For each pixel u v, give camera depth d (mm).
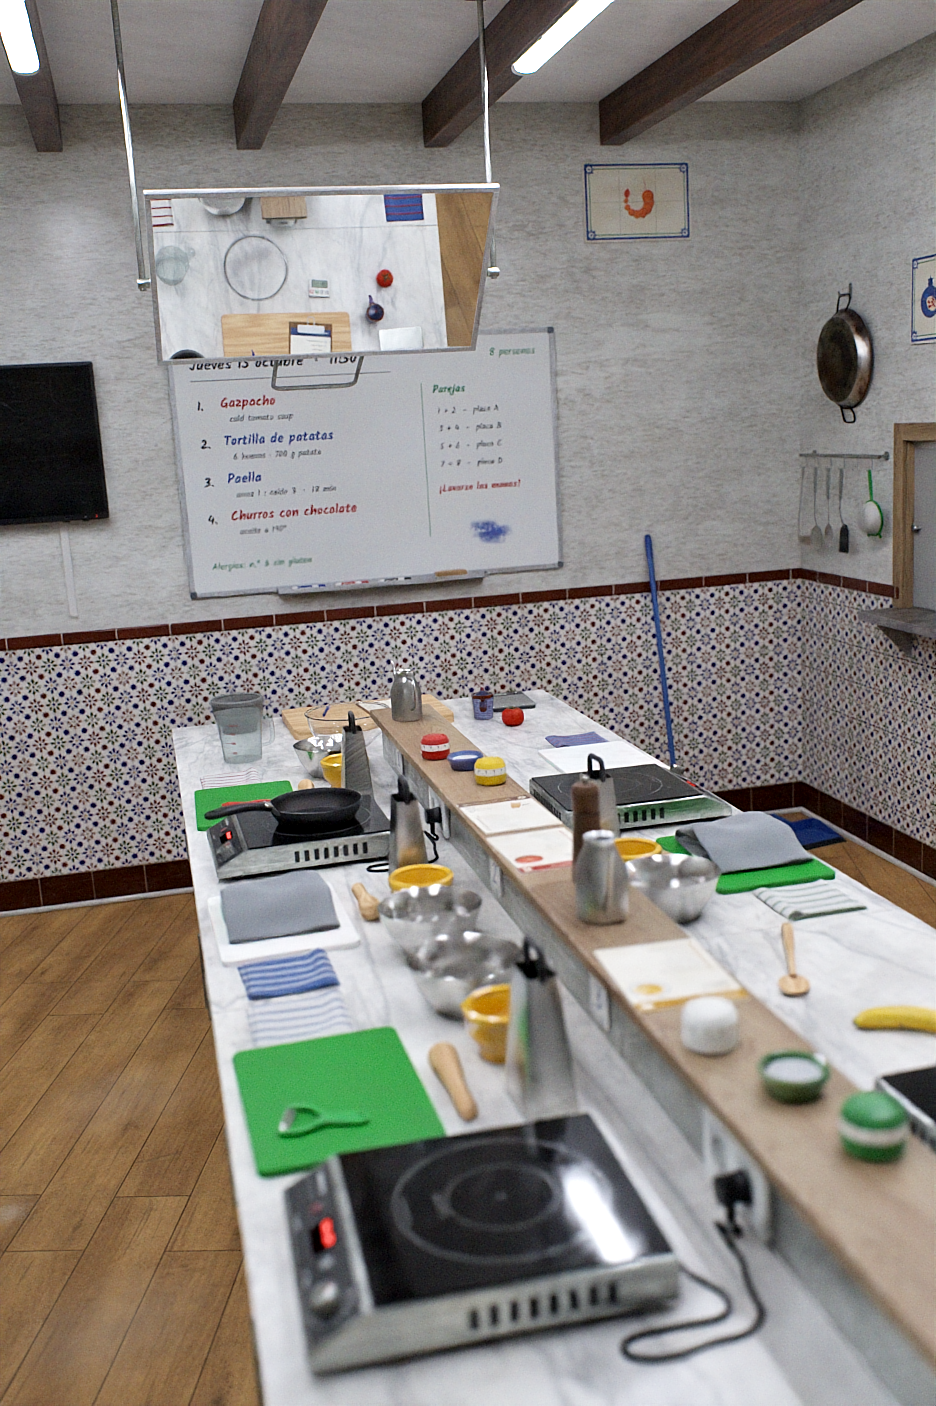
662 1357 1284
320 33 4107
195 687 5273
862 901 2426
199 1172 3354
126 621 5170
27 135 4774
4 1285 2948
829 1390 1236
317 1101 1796
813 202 5382
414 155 5101
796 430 5679
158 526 5132
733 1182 1452
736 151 5393
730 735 5865
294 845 2744
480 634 5509
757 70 4880
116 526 5096
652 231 5365
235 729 4050
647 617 5670
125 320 4966
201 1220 3148
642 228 5353
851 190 5099
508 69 4022
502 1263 1341
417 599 5426
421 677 5484
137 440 5056
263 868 2735
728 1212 1464
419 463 5312
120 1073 3901
